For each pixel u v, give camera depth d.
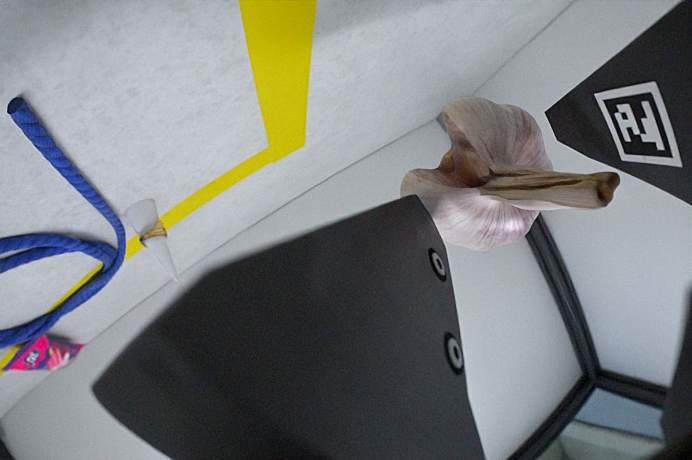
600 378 0.500
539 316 0.532
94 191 0.109
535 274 0.537
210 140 0.156
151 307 0.396
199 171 0.181
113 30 0.056
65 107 0.065
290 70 0.140
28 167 0.068
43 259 0.118
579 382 0.540
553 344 0.536
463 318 0.495
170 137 0.127
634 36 0.187
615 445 0.603
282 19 0.100
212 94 0.120
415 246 0.055
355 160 0.464
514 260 0.528
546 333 0.533
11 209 0.073
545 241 0.502
